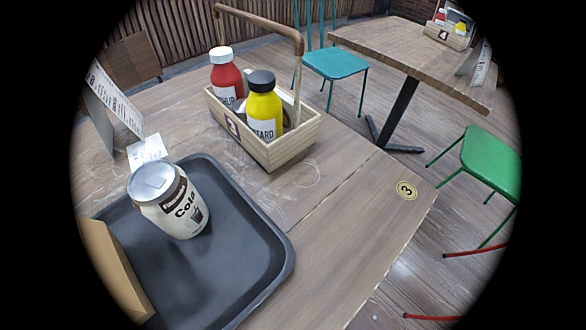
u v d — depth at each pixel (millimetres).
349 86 1953
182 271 248
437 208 1154
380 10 3781
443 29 857
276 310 230
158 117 439
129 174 339
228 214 302
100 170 340
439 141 1528
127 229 275
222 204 312
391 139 1509
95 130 408
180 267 250
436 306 822
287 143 334
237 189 310
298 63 239
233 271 253
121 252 233
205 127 422
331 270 262
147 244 265
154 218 204
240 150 386
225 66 333
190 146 387
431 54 765
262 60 2224
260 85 263
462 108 1864
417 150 1396
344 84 1971
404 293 867
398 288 882
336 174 361
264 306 232
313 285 249
